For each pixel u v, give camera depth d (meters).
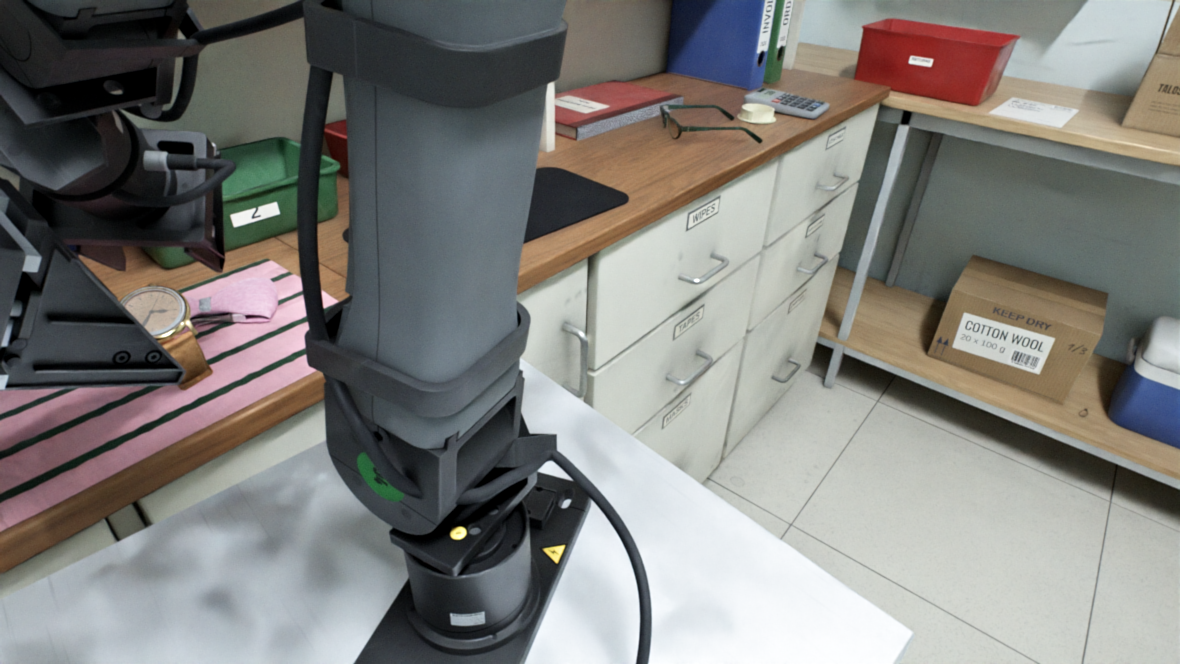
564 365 0.835
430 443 0.240
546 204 0.823
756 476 1.659
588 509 0.402
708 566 0.375
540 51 0.178
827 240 1.555
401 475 0.256
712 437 1.429
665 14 1.424
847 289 2.119
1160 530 1.554
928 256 2.095
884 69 1.520
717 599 0.357
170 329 0.346
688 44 1.416
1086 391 1.709
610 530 0.394
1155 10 1.520
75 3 0.233
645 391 1.060
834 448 1.754
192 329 0.355
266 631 0.332
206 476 0.490
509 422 0.294
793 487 1.632
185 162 0.370
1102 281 1.819
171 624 0.333
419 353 0.220
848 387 1.978
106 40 0.257
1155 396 1.514
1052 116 1.395
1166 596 1.401
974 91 1.424
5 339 0.280
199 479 0.487
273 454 0.532
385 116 0.175
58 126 0.304
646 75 1.455
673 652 0.331
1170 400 1.498
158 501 0.467
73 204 0.351
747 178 1.059
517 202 0.212
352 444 0.271
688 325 1.092
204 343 0.554
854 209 2.185
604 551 0.381
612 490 0.420
